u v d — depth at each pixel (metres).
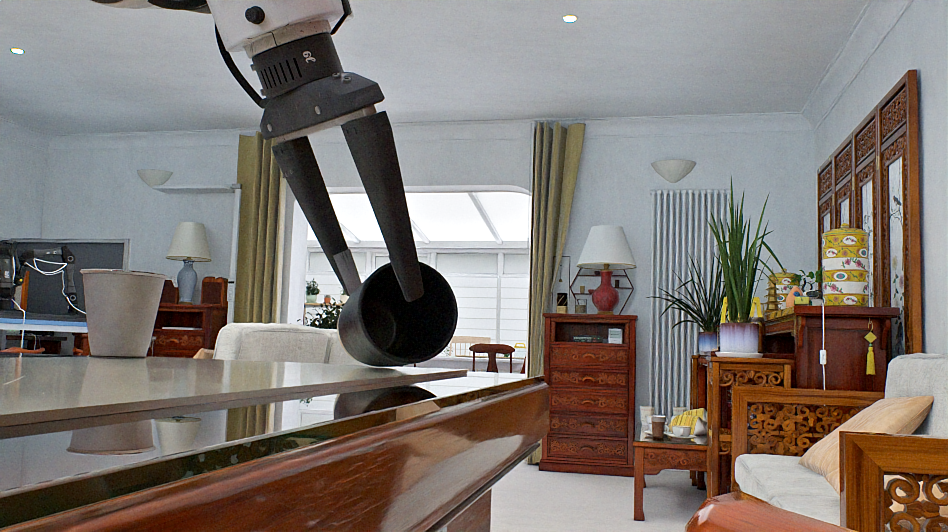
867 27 4.122
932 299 3.305
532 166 6.071
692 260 5.885
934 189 3.299
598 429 5.494
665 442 4.018
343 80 0.529
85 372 0.388
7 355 0.789
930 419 2.573
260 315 6.400
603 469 5.445
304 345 3.614
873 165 4.043
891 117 3.740
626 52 4.680
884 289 3.823
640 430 4.629
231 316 6.336
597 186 6.094
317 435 0.214
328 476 0.211
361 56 4.893
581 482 5.116
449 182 6.360
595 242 5.552
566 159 5.978
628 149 6.068
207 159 6.863
